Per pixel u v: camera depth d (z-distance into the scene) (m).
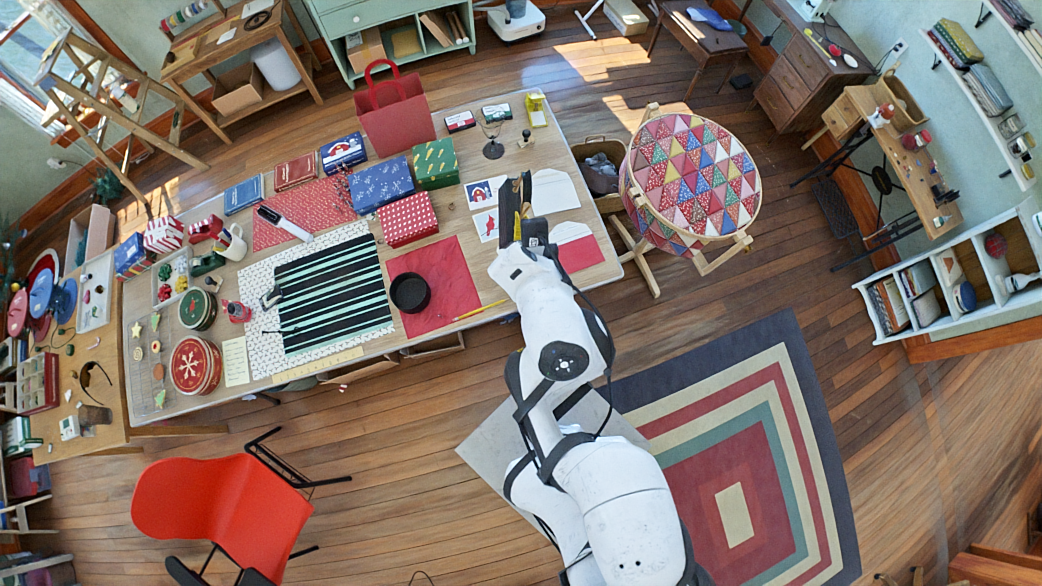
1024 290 0.932
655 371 1.791
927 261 1.480
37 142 1.474
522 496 0.641
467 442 1.024
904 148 1.331
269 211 1.145
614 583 0.343
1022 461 1.536
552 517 0.592
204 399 1.016
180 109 1.891
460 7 2.189
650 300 1.888
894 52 1.331
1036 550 1.239
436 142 1.156
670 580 0.330
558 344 0.498
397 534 1.576
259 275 1.130
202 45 1.500
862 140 1.661
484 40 2.356
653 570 0.329
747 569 1.511
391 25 2.232
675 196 1.139
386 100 1.126
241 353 1.060
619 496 0.392
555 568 1.545
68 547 1.344
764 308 1.883
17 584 1.024
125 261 1.041
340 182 1.186
